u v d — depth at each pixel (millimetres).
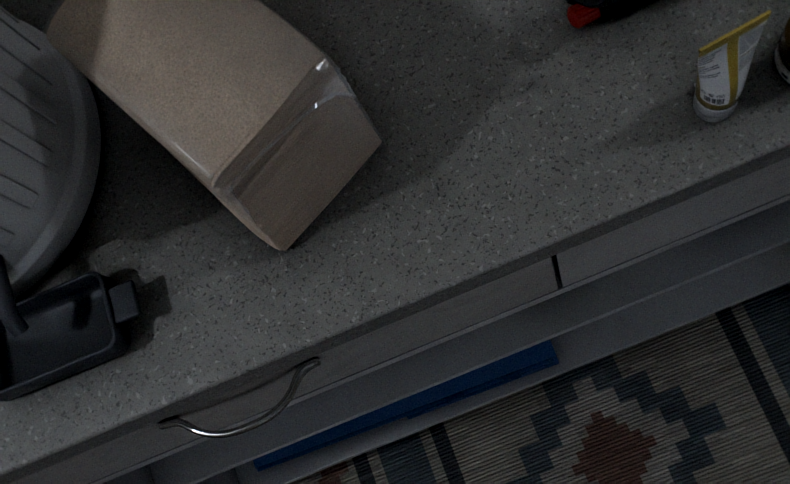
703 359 1451
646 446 1438
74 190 697
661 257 1106
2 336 710
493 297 792
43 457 682
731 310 1460
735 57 553
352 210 671
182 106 555
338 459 1436
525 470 1472
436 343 879
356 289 655
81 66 582
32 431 687
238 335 668
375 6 709
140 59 569
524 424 1491
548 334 1114
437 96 678
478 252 641
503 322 1131
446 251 646
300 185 631
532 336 1118
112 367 685
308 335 655
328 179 655
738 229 1093
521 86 664
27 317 708
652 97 639
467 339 1136
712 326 1460
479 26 684
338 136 627
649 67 645
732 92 580
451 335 869
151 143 726
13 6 793
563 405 1484
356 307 652
